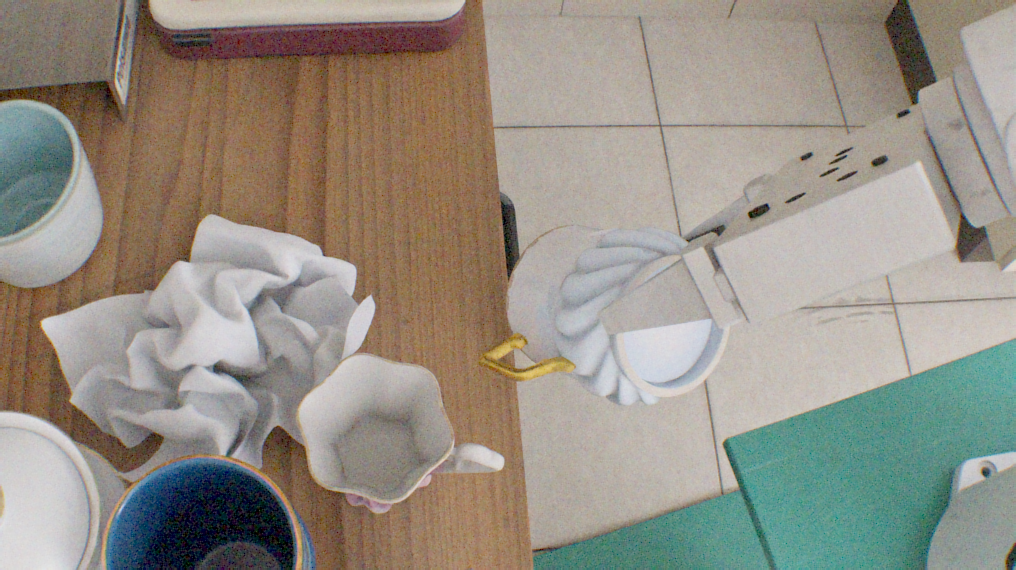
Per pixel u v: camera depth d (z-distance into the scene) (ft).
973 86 1.097
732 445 2.228
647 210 5.313
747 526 4.581
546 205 5.274
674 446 4.767
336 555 1.562
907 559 2.140
